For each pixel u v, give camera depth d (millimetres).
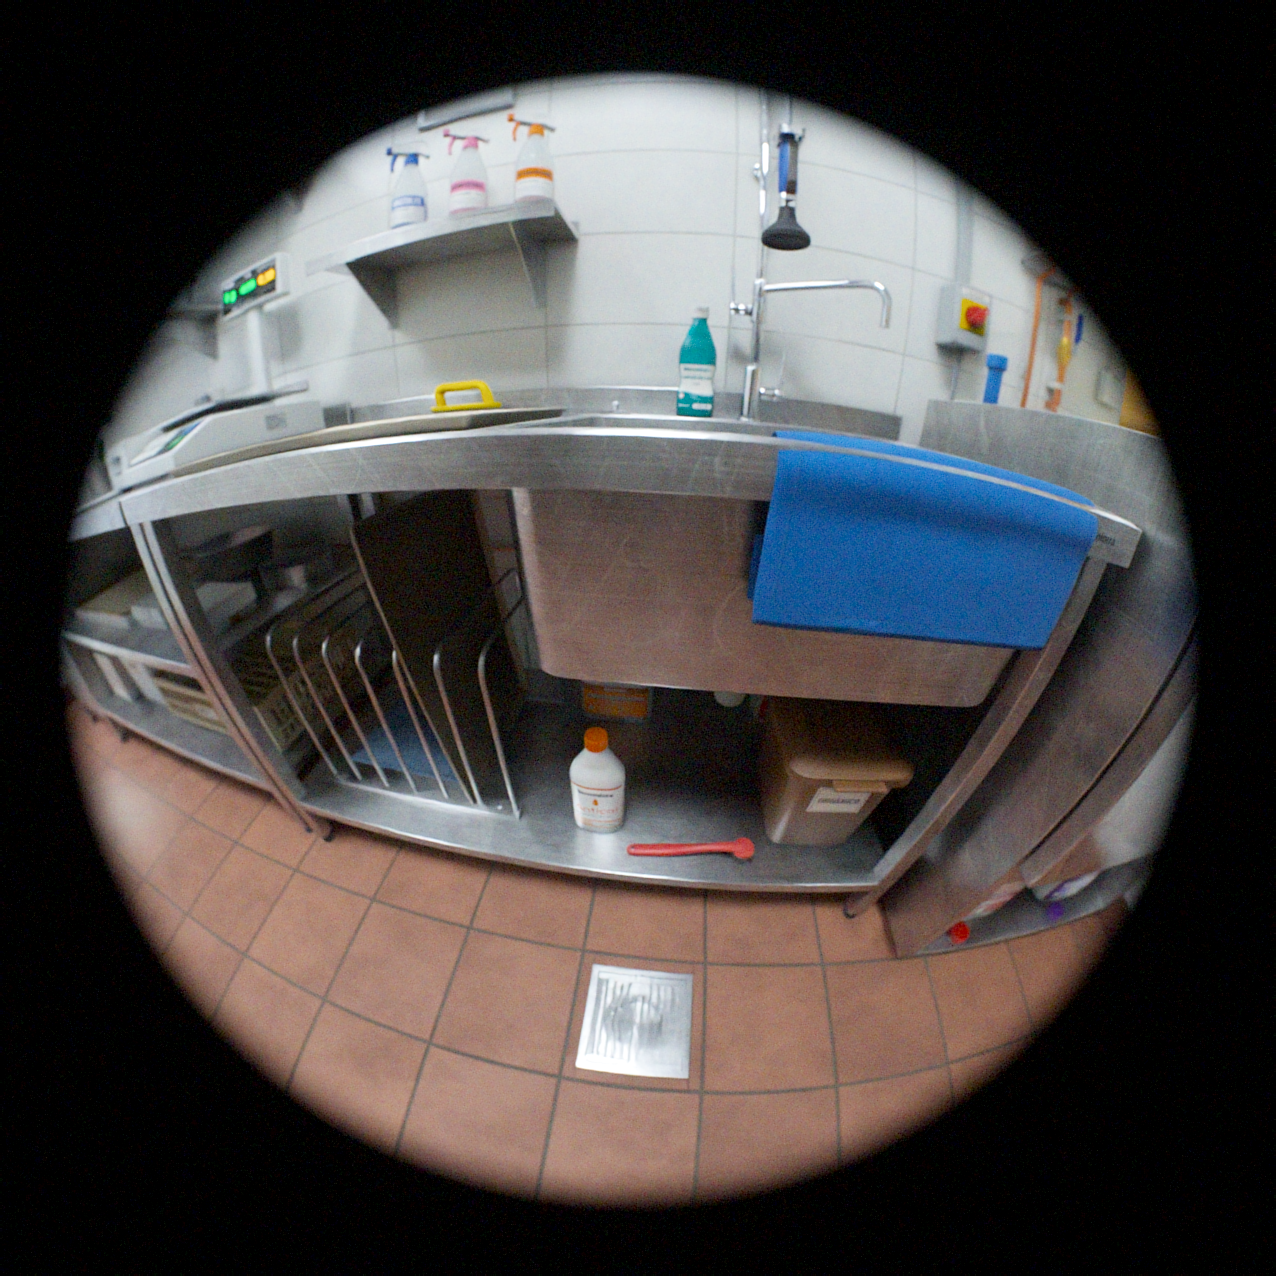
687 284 693
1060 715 391
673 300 714
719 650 442
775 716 709
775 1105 454
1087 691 350
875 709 703
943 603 329
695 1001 634
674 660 457
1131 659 286
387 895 775
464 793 824
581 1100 475
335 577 949
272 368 822
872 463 278
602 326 757
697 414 769
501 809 796
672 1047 568
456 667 788
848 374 745
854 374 743
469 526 837
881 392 752
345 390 861
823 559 325
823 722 670
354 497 976
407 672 612
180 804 849
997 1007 509
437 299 738
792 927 752
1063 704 388
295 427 749
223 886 690
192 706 844
